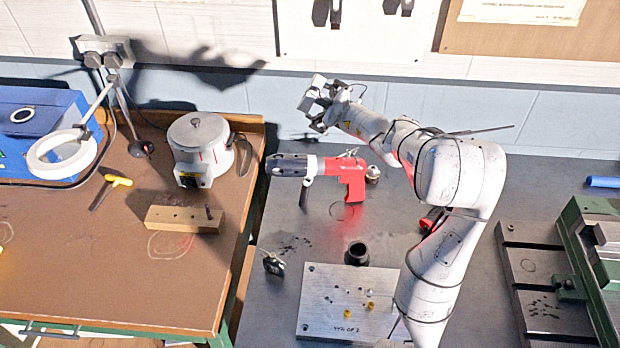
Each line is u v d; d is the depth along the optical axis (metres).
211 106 1.429
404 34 1.156
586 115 1.311
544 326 0.991
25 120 1.200
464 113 1.350
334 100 0.944
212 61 1.297
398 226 1.248
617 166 1.411
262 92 1.365
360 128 0.919
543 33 1.114
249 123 1.436
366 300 1.063
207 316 1.021
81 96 1.304
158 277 1.092
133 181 1.319
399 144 0.723
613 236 1.002
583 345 0.961
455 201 0.537
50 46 1.313
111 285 1.077
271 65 1.287
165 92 1.403
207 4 1.162
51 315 1.024
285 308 1.076
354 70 1.272
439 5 1.103
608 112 1.295
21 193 1.287
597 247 1.001
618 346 0.897
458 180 0.520
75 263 1.121
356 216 1.273
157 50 1.287
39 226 1.203
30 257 1.134
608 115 1.303
